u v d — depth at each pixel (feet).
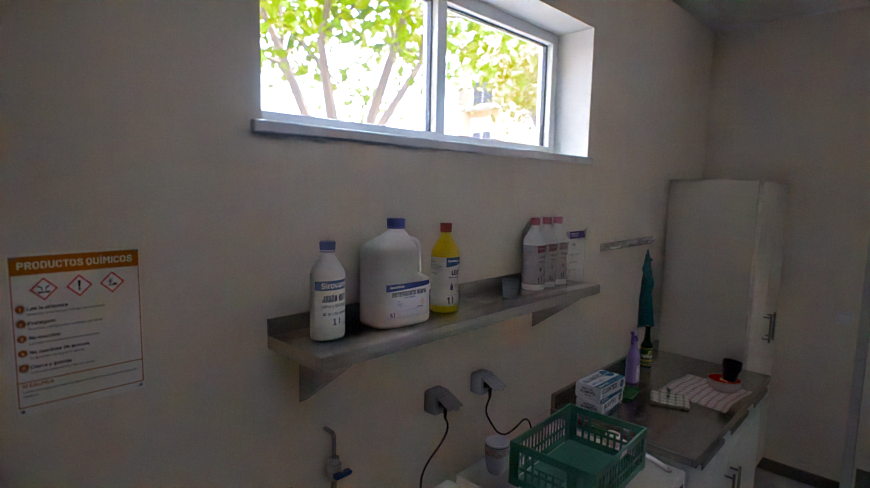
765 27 10.655
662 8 9.183
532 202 6.763
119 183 3.305
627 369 8.381
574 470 5.070
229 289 3.899
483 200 6.017
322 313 3.957
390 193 4.971
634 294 9.489
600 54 7.708
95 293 3.258
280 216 4.149
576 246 7.722
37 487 3.142
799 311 10.583
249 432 4.132
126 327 3.405
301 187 4.262
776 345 10.907
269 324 4.115
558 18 7.104
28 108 2.940
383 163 4.872
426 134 6.045
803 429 10.675
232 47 3.743
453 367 5.909
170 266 3.577
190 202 3.633
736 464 8.013
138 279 3.430
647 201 9.517
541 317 6.884
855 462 10.114
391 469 5.338
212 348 3.847
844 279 10.038
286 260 4.226
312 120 4.929
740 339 9.255
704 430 6.750
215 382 3.889
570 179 7.417
